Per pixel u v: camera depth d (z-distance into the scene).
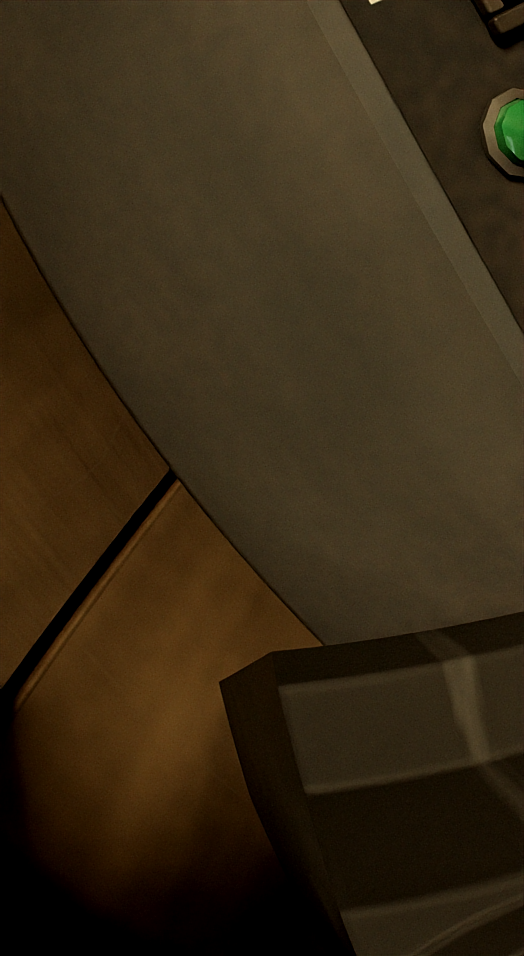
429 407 0.094
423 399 0.094
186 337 0.096
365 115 0.080
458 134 0.086
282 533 0.109
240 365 0.096
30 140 0.088
